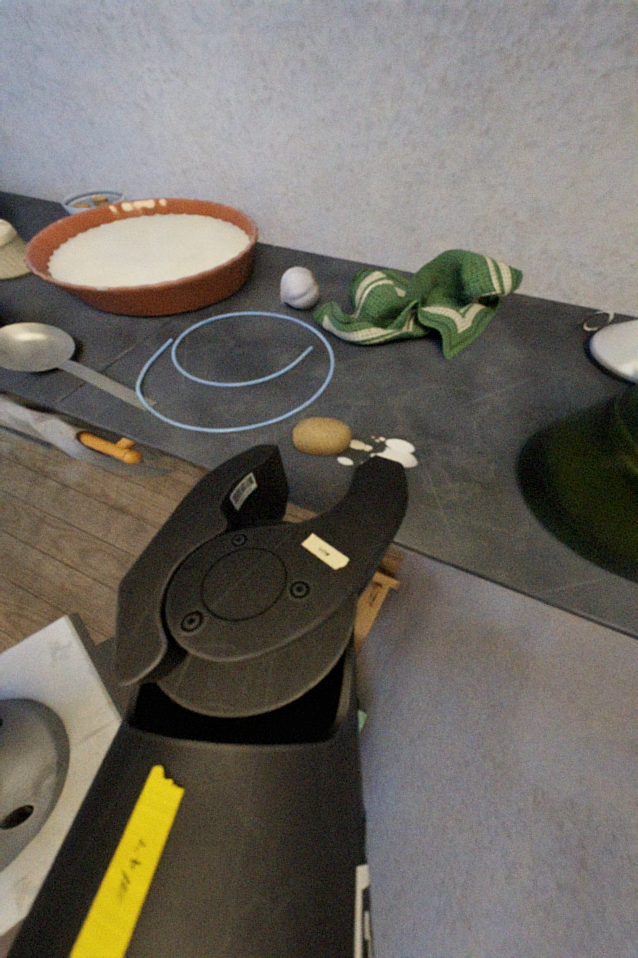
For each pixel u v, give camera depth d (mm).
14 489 1081
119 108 308
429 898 279
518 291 328
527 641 345
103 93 301
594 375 262
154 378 268
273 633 58
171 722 61
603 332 273
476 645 418
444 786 334
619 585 176
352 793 53
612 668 253
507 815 261
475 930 234
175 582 69
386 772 433
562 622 319
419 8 187
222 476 111
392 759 438
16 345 276
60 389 263
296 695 57
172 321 310
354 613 71
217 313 316
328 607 62
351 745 59
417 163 258
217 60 245
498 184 251
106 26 252
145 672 53
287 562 73
